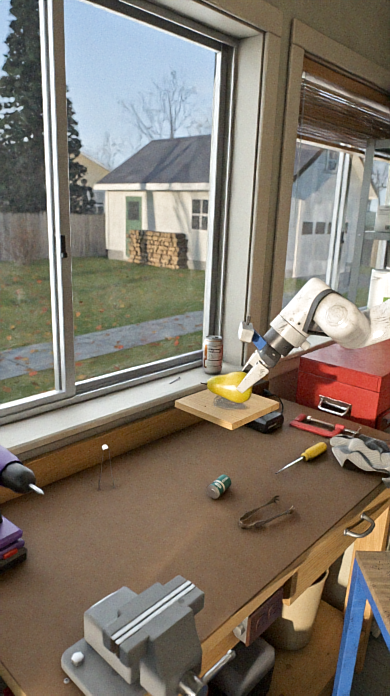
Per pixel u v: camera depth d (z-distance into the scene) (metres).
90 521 1.049
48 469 1.171
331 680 1.475
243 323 1.029
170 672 0.627
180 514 1.085
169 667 0.628
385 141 1.983
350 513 1.130
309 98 1.727
